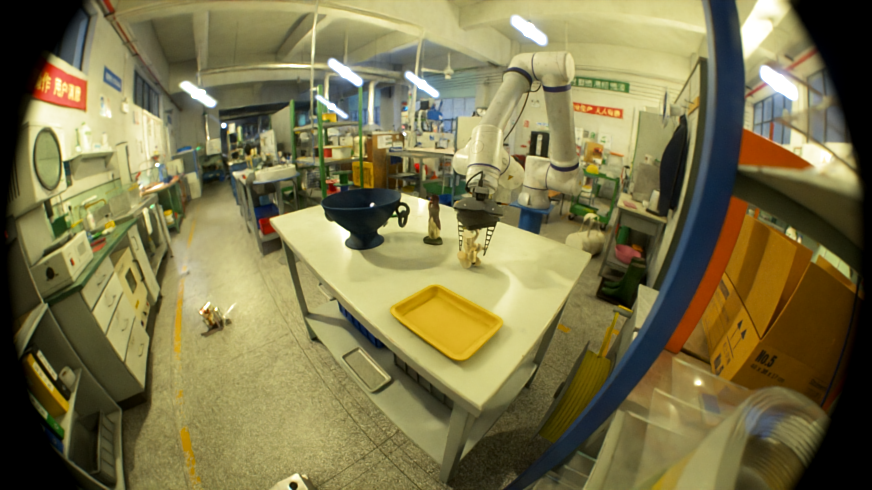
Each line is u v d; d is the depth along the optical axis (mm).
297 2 1961
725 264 293
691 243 167
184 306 1430
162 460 431
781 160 143
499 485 704
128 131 1565
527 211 1412
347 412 994
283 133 2886
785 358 130
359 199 889
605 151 5375
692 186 1094
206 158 6932
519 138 6984
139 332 820
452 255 782
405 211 776
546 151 4072
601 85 4762
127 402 526
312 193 2564
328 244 820
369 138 4113
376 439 888
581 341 1433
